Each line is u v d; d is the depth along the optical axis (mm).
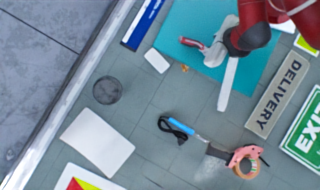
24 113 2432
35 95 2444
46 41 2461
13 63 2428
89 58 1610
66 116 1603
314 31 1349
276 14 1677
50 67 2461
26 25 2444
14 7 2435
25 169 1563
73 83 1599
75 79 1600
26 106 2435
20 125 2427
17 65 2431
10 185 1554
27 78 2439
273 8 1637
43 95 2452
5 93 2417
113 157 1589
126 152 1571
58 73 2468
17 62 2432
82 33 2495
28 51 2443
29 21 2447
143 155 1646
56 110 1586
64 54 2476
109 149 1607
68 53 2480
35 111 2442
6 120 2415
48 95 2456
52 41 2466
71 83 1598
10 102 2421
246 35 1263
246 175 1637
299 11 1353
